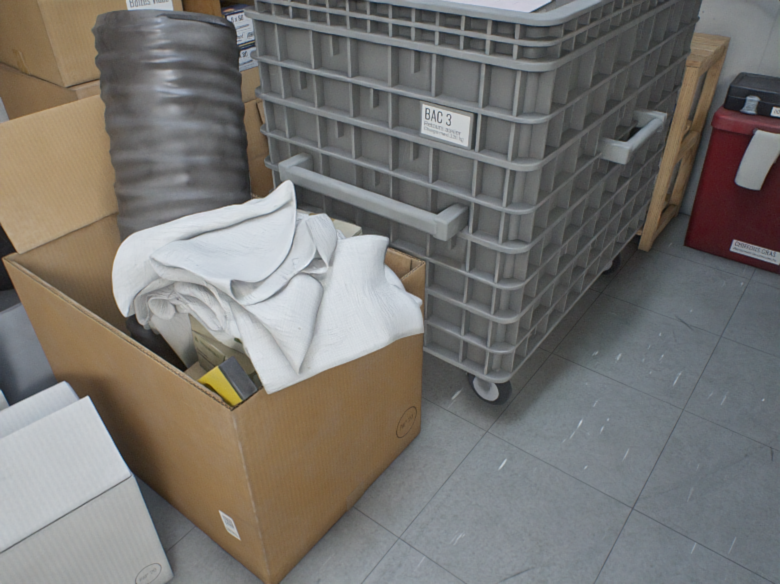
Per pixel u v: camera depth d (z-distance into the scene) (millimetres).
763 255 1699
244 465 812
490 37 832
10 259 1045
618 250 1503
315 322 787
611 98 1118
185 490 1022
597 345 1472
